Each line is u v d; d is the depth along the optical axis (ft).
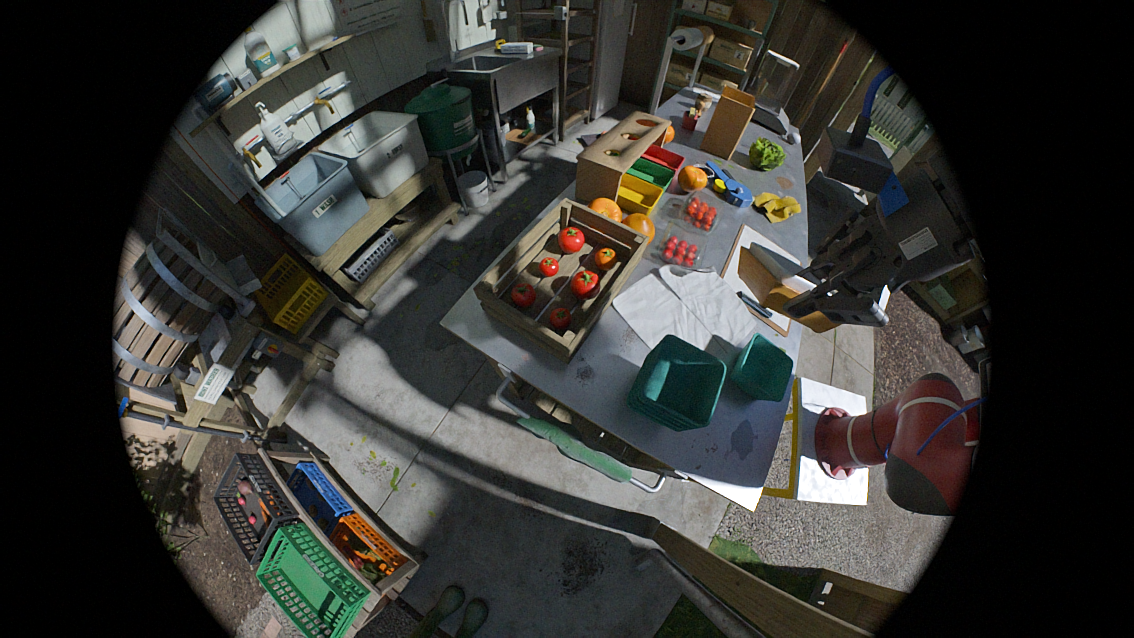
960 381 4.216
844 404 1.883
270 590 1.650
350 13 2.355
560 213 2.000
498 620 3.084
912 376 4.416
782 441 4.098
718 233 2.231
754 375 1.689
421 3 3.055
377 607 2.517
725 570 1.783
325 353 4.475
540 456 4.153
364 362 4.770
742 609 1.327
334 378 4.633
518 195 6.519
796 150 3.177
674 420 1.263
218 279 2.221
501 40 4.690
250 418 3.763
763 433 1.537
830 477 1.638
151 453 2.493
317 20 2.064
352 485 3.864
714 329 1.830
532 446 4.215
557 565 3.470
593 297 1.829
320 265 3.621
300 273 4.354
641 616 3.077
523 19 5.123
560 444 1.787
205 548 2.862
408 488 3.903
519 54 4.641
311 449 4.065
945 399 0.714
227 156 2.339
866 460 1.341
